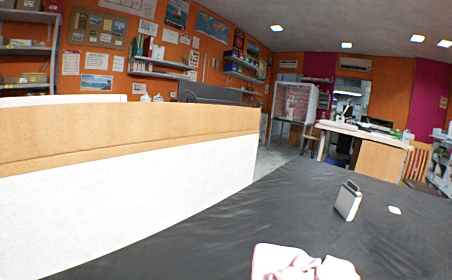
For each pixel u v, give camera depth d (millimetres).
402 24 1558
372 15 1715
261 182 720
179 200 559
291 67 4570
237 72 3326
